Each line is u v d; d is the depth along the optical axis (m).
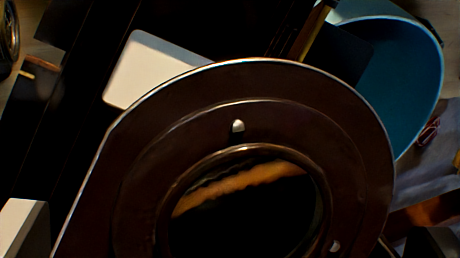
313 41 0.140
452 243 0.108
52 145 0.138
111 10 0.128
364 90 0.472
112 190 0.081
